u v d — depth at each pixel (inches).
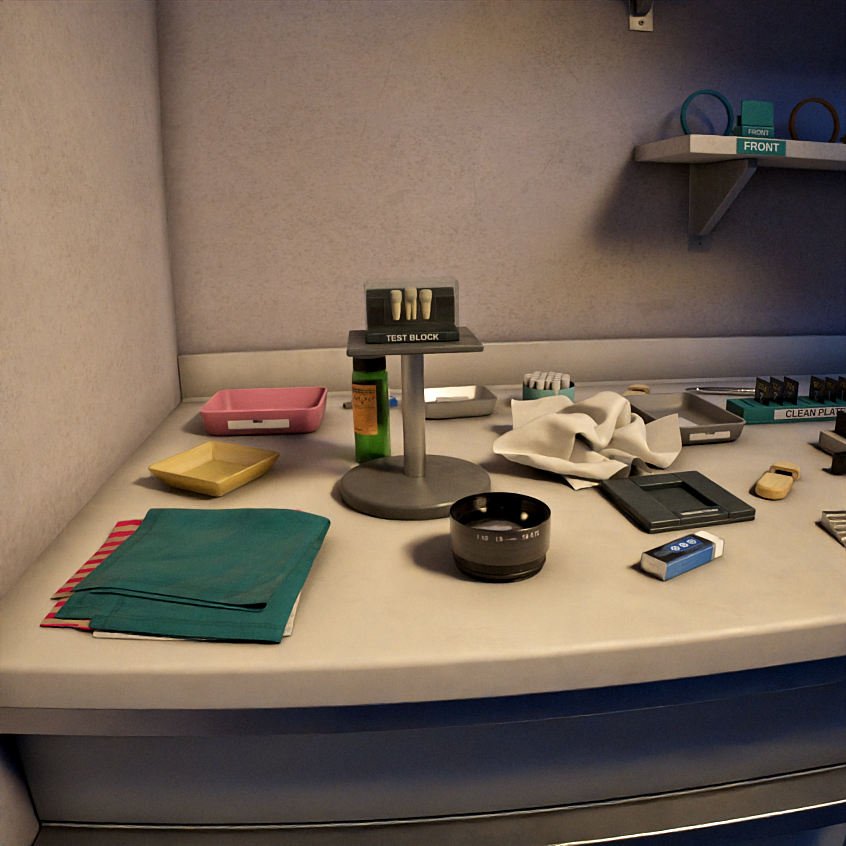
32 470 19.43
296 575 17.63
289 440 29.57
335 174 34.40
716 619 15.61
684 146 29.05
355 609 16.76
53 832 17.27
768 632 15.18
